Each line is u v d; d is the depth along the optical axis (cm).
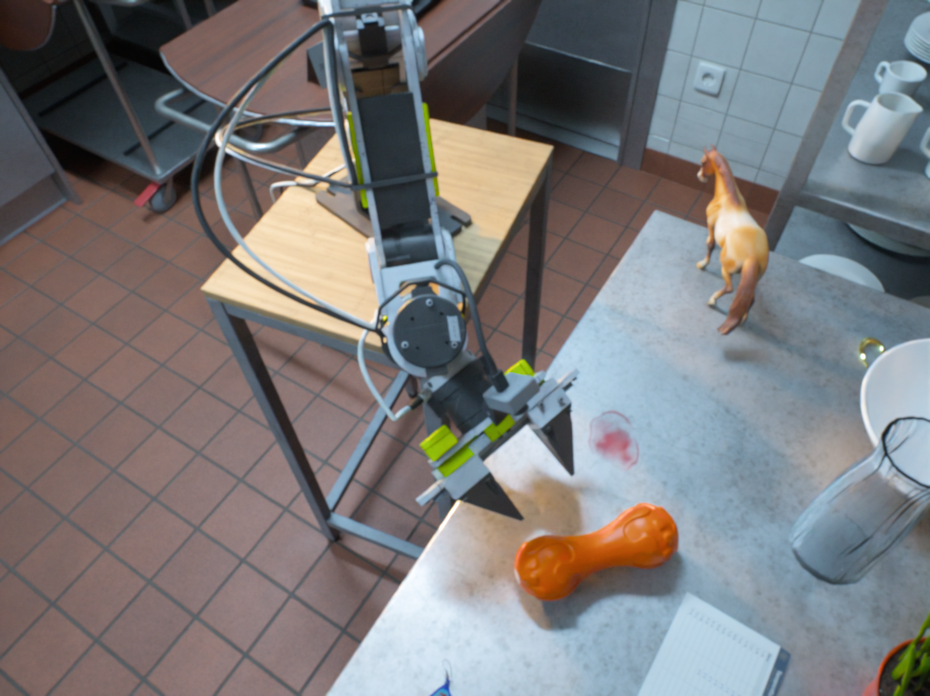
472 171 105.8
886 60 119.1
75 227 230.9
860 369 84.1
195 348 197.9
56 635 149.7
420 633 66.2
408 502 167.1
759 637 65.2
